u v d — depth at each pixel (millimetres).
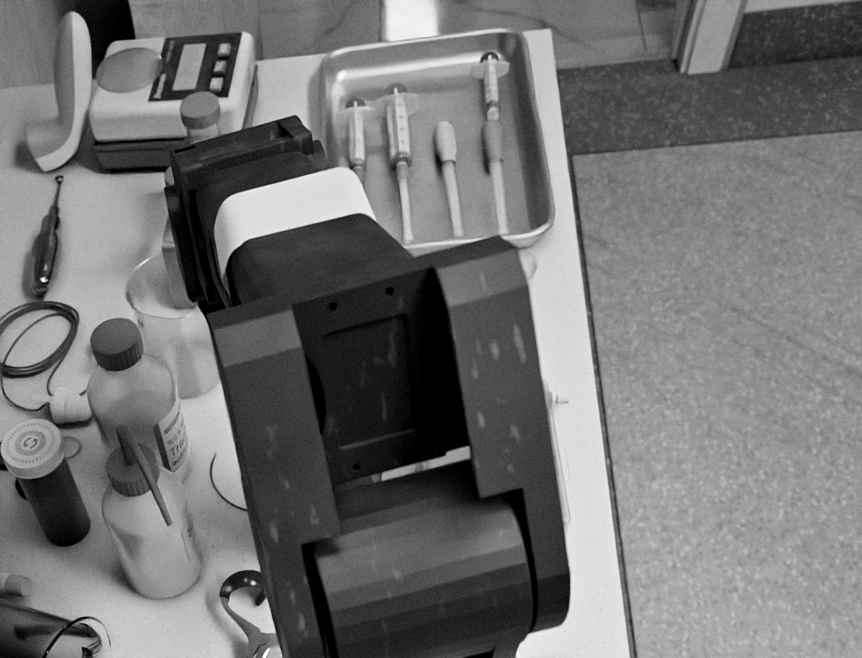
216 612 779
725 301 1977
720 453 1818
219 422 867
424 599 297
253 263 335
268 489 289
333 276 305
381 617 298
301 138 438
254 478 288
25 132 1033
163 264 971
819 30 2194
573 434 801
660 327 1974
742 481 1784
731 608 1676
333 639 306
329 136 999
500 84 1011
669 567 1730
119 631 785
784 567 1694
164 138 1000
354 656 305
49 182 1059
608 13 2445
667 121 2238
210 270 464
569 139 2263
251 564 794
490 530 295
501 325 277
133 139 1006
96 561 820
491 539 295
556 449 797
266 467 287
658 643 1668
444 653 311
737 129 2190
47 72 1414
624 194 2156
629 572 1738
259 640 734
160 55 1008
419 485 307
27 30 1333
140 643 777
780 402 1847
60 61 968
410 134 998
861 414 1807
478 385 282
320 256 323
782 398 1851
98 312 955
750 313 1953
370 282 282
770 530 1730
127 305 953
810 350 1890
